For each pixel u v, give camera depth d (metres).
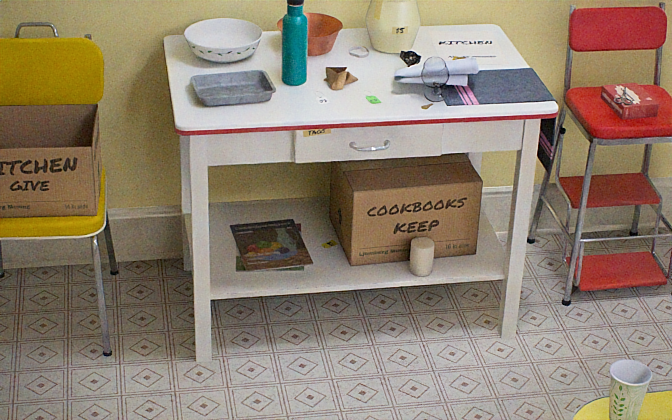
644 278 4.249
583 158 4.505
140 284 4.239
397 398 3.767
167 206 4.306
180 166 4.159
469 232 4.004
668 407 2.537
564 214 4.584
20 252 4.280
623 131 3.959
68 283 4.229
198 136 3.518
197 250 3.692
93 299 4.154
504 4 4.166
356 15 4.096
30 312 4.078
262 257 3.978
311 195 4.388
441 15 4.147
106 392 3.743
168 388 3.770
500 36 4.067
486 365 3.920
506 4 4.167
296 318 4.102
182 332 4.015
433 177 3.931
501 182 4.494
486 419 3.696
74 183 3.651
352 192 3.850
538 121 3.680
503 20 4.193
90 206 3.692
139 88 4.088
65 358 3.877
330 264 3.974
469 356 3.957
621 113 3.997
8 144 3.873
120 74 4.054
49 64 3.851
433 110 3.582
